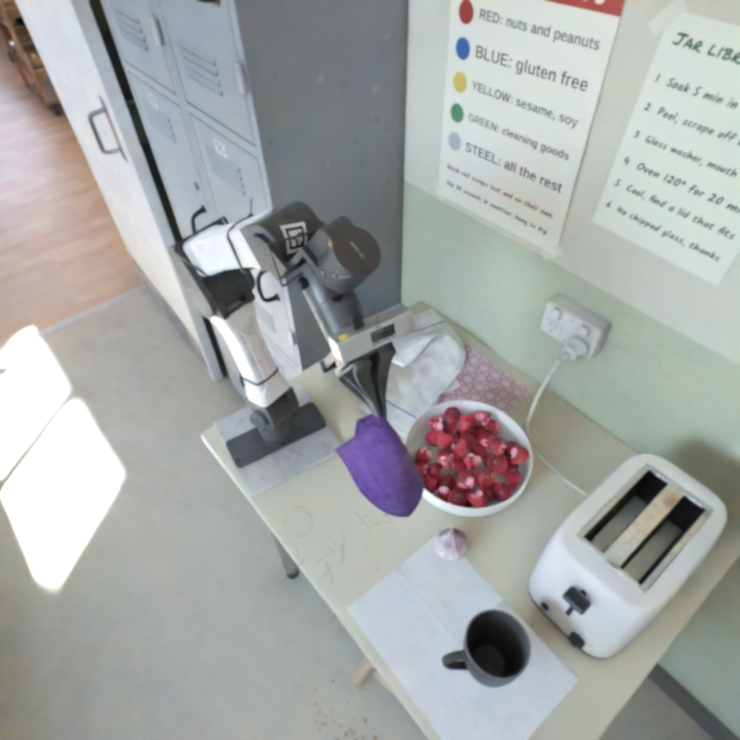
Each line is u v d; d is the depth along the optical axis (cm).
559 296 101.4
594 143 82.3
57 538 177.3
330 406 116.9
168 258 173.4
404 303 147.4
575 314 98.1
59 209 311.4
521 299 111.2
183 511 182.3
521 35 82.5
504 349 123.7
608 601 71.7
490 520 98.3
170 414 210.0
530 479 103.7
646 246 83.4
